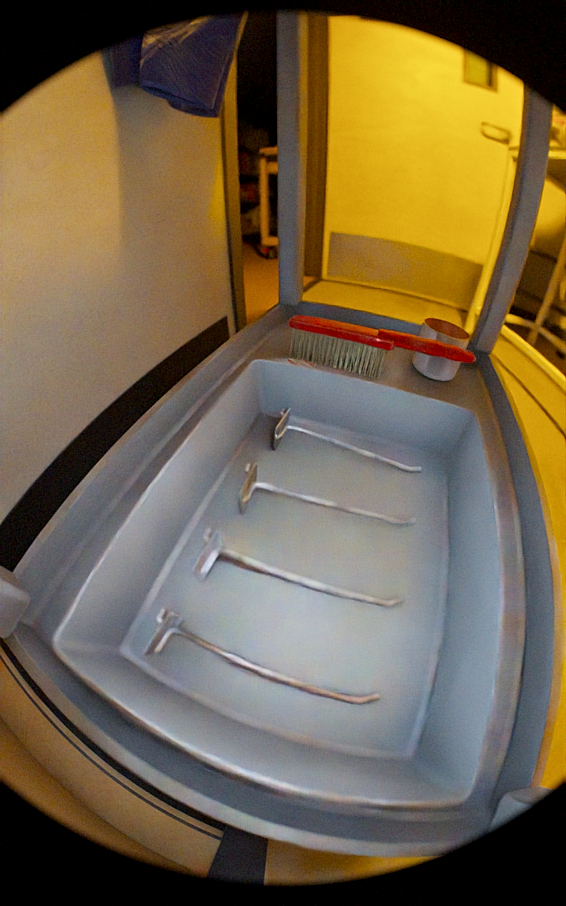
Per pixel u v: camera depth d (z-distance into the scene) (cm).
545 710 7.2
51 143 12.0
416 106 49.2
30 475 29.2
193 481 21.6
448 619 15.3
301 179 31.1
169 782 6.7
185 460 20.0
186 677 13.8
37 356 26.1
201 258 49.7
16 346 22.6
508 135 40.0
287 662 14.9
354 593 17.5
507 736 8.4
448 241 93.1
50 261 22.2
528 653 12.2
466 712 8.4
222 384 36.7
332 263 123.2
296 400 29.5
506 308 31.6
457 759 6.4
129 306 38.3
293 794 8.3
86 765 9.1
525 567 17.6
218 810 5.8
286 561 20.1
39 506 31.0
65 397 32.5
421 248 101.1
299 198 33.3
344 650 15.3
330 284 126.3
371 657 14.8
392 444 28.3
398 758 9.3
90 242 26.3
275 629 16.5
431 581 18.3
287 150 27.0
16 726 9.1
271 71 135.3
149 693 10.7
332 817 6.4
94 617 12.4
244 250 231.0
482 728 6.7
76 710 8.6
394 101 50.7
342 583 18.7
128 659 13.8
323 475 25.7
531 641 12.6
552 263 81.9
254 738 10.0
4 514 25.3
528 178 16.0
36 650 11.4
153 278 40.5
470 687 9.5
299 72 15.7
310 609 17.5
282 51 12.5
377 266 116.3
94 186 21.6
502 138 43.5
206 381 34.2
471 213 78.2
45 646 13.0
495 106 32.5
